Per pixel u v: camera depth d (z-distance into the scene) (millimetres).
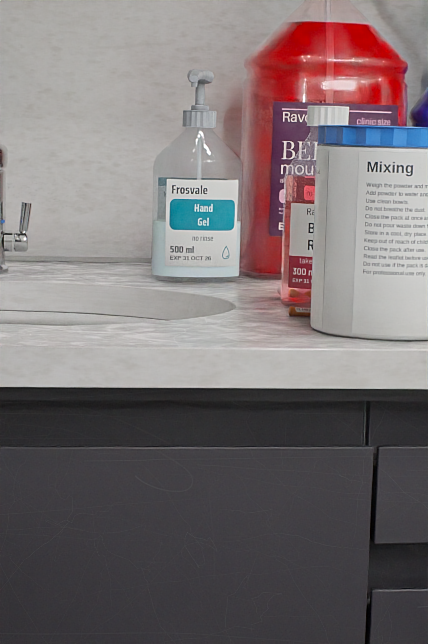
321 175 1053
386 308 1028
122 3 1540
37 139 1547
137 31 1546
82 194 1561
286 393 1012
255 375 985
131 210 1570
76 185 1559
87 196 1562
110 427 1030
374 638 1042
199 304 1296
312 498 1022
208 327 1077
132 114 1556
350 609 1036
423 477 1030
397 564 1070
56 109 1546
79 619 1013
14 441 1023
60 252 1566
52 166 1553
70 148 1553
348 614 1037
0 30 1528
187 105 1562
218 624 1026
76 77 1544
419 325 1032
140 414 1032
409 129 1014
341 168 1032
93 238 1569
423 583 1075
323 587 1032
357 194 1025
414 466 1028
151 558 1013
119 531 1008
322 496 1023
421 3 1579
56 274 1429
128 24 1543
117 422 1030
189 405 1035
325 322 1055
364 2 1571
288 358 986
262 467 1015
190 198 1372
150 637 1021
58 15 1533
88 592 1011
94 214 1565
